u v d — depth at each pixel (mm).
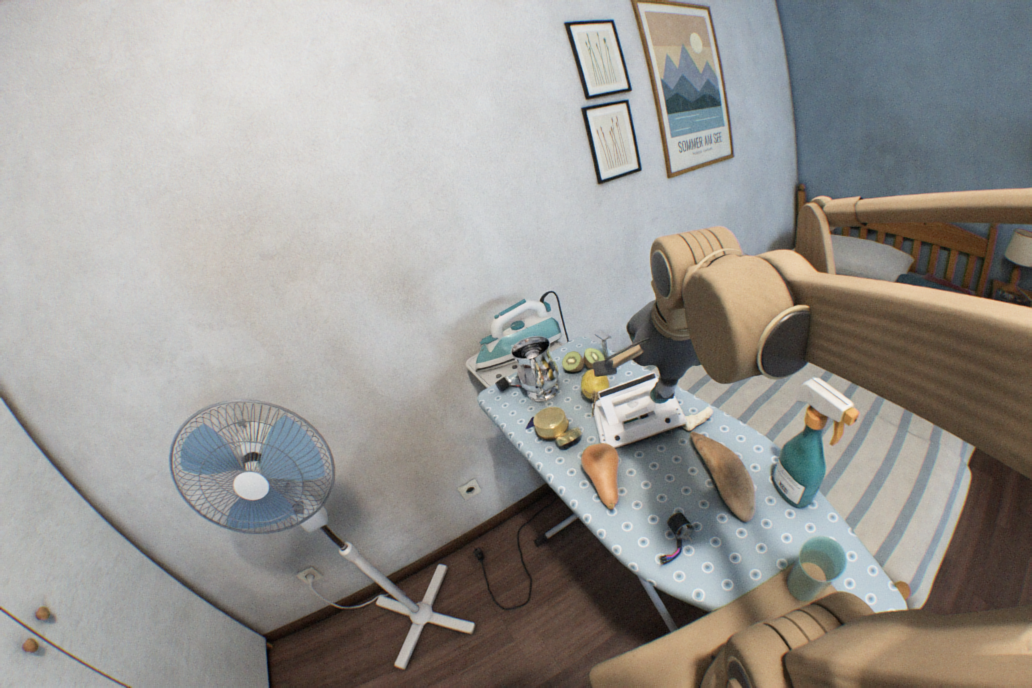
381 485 1253
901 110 1100
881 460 704
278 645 1231
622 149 1225
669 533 515
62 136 483
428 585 1402
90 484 749
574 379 923
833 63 1293
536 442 780
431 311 1126
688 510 536
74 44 407
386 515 1308
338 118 821
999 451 63
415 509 1360
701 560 459
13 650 249
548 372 847
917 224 1275
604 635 1049
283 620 1255
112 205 618
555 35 975
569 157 1152
